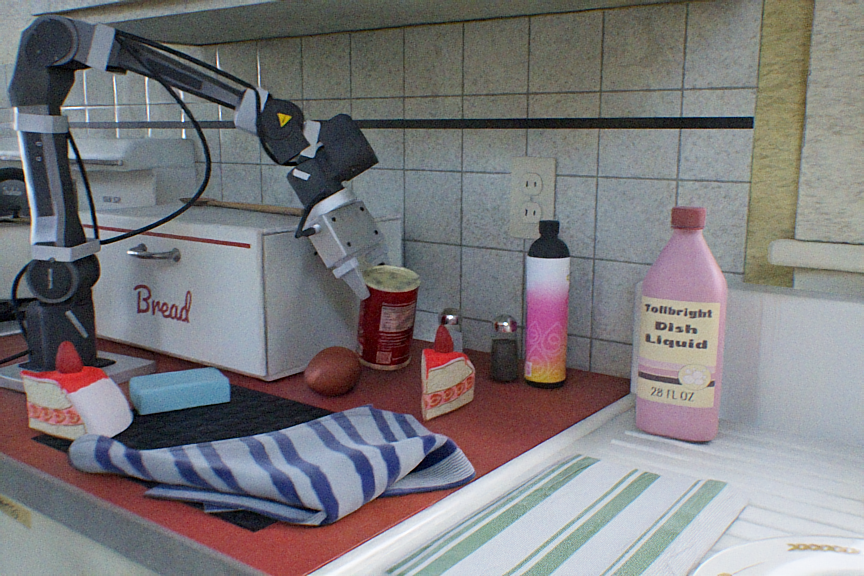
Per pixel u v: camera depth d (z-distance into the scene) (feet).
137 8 3.822
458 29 3.941
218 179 5.127
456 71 3.981
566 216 3.742
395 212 4.328
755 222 3.281
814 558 2.017
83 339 3.546
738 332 3.135
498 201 3.944
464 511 2.420
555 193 3.754
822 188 3.052
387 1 3.369
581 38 3.578
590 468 2.637
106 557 2.586
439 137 4.095
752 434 3.053
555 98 3.692
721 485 2.467
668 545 2.088
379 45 4.235
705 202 3.361
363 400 3.357
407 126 4.196
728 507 2.344
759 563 1.988
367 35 4.272
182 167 5.173
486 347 4.106
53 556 2.792
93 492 2.489
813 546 2.062
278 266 3.523
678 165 3.405
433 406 3.133
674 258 2.892
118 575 2.558
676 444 2.942
